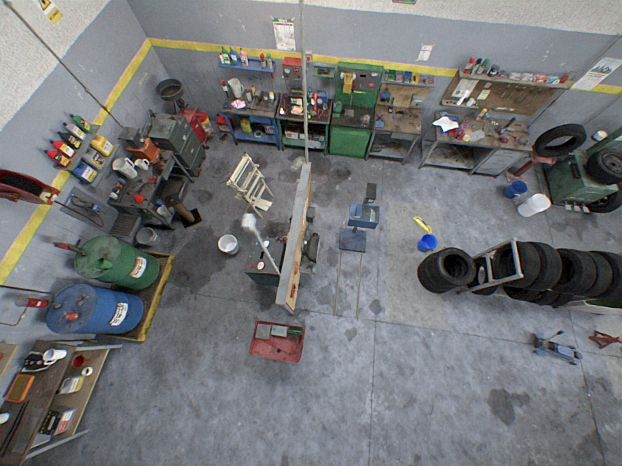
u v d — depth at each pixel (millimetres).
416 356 3702
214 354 3688
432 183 4876
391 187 4832
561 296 3446
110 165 3634
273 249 3212
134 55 3782
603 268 2842
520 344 3777
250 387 3531
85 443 3267
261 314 3911
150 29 3848
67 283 3243
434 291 3954
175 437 3302
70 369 3380
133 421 3365
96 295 2998
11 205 2562
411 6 3134
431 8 3123
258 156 5088
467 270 3643
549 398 3510
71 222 3190
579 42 3222
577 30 3111
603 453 3275
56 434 3104
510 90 3901
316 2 3237
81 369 3382
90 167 3175
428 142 5040
